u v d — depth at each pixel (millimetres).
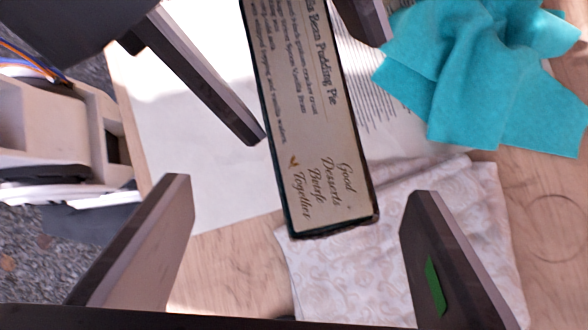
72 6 82
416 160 356
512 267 324
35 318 52
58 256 1178
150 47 104
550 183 356
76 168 535
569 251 352
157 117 374
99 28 86
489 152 361
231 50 376
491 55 322
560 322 348
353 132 131
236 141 369
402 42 339
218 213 365
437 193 113
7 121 454
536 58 325
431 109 351
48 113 500
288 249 353
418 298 100
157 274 94
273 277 360
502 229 340
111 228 1007
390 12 372
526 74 337
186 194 113
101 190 605
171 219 101
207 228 365
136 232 86
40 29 87
